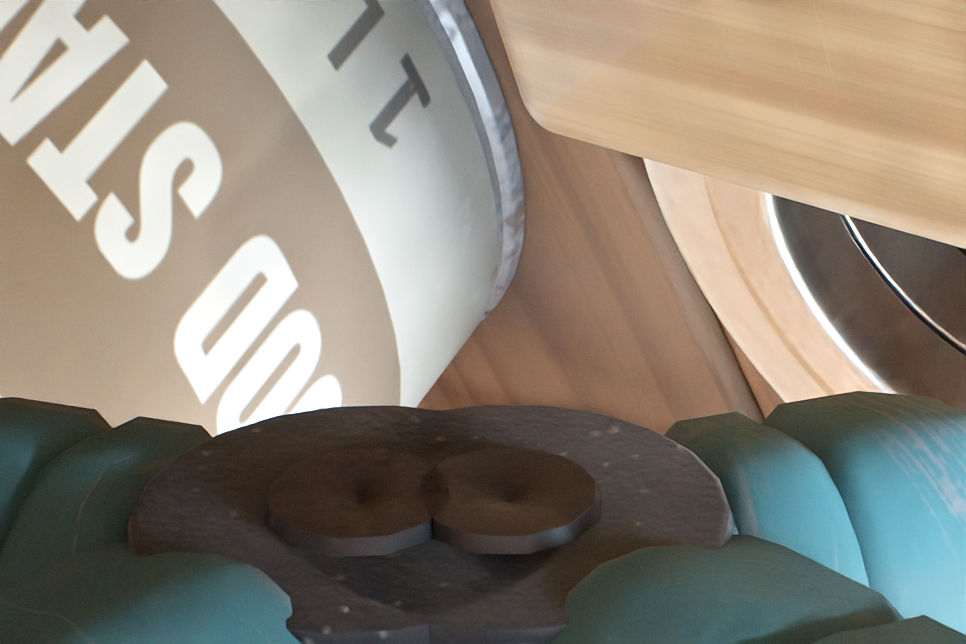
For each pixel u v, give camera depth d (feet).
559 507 0.311
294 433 0.328
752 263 0.975
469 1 1.096
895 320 0.990
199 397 1.023
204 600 0.288
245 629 0.287
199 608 0.287
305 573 0.299
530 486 0.316
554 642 0.292
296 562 0.301
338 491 0.313
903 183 0.649
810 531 0.323
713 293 1.009
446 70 1.095
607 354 1.217
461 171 1.116
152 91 1.004
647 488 0.320
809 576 0.305
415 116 1.086
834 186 0.666
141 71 1.003
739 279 0.992
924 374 0.986
